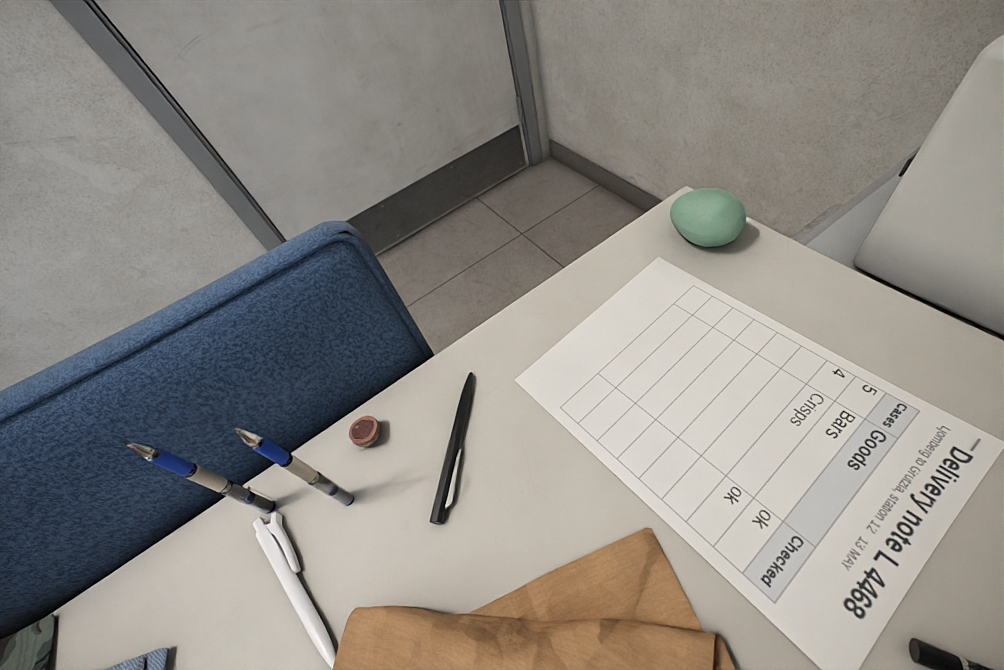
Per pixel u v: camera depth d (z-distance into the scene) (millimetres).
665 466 355
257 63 1193
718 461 350
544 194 1797
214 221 1346
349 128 1416
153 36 1064
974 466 319
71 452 333
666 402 387
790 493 328
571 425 390
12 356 1270
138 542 400
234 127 1244
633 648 272
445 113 1570
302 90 1285
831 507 318
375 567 350
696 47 1109
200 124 1199
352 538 366
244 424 399
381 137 1490
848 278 429
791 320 413
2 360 1264
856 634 276
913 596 284
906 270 432
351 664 305
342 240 373
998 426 332
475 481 376
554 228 1664
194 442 381
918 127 844
